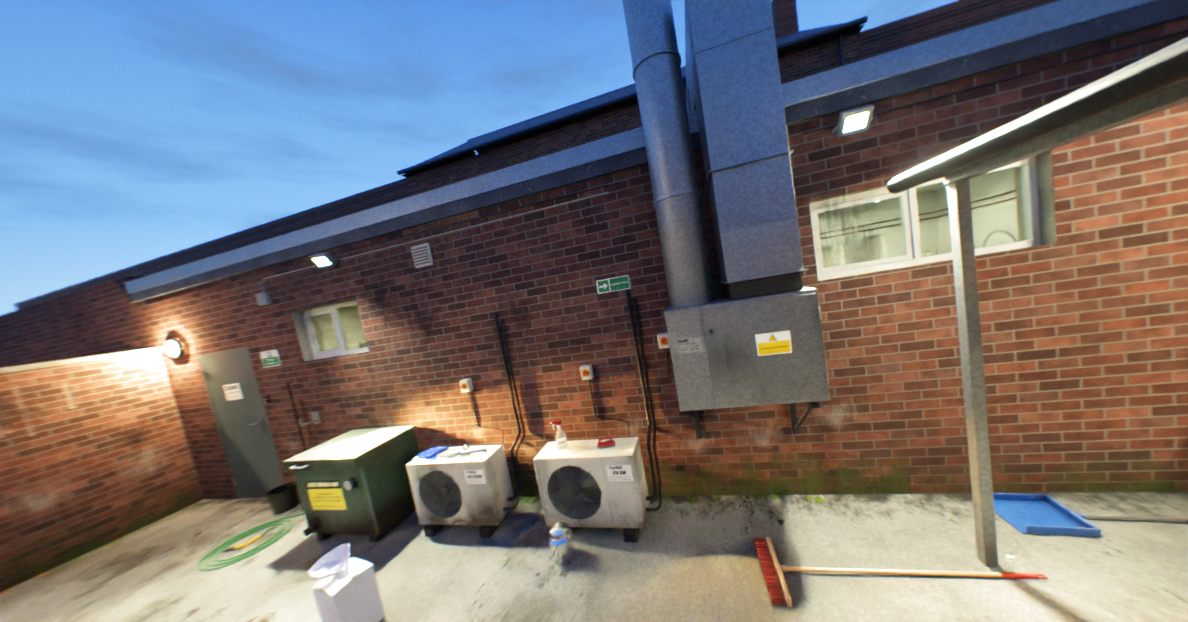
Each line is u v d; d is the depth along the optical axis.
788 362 2.014
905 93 2.214
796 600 1.874
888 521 2.297
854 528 2.288
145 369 4.349
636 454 2.587
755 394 2.085
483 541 2.810
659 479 2.730
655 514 2.772
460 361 3.343
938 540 2.089
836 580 1.948
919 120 2.214
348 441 3.368
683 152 2.157
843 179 2.360
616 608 2.012
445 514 3.110
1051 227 2.140
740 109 1.968
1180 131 1.931
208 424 4.445
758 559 2.178
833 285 2.460
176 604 2.699
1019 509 2.199
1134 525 1.965
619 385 2.966
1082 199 2.070
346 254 3.519
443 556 2.714
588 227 2.850
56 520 3.622
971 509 2.276
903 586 1.849
